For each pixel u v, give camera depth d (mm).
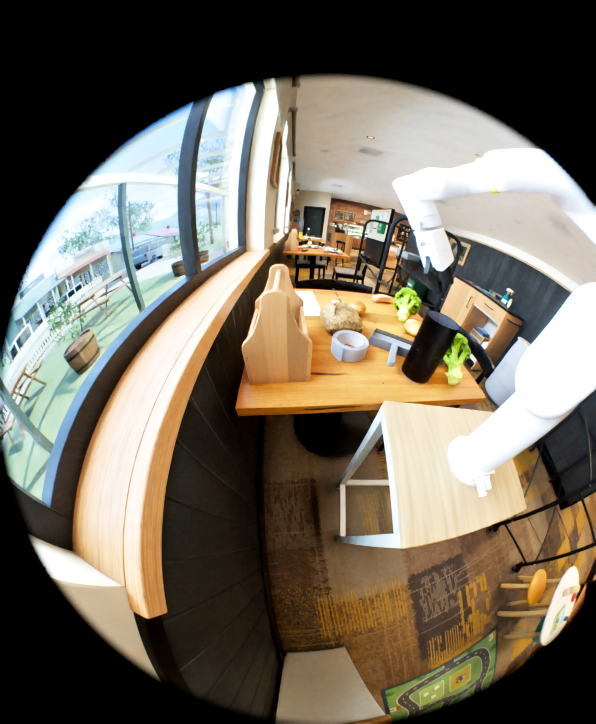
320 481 1041
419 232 301
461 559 748
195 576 194
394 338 686
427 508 292
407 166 1727
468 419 443
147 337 295
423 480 328
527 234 1880
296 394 461
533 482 1081
